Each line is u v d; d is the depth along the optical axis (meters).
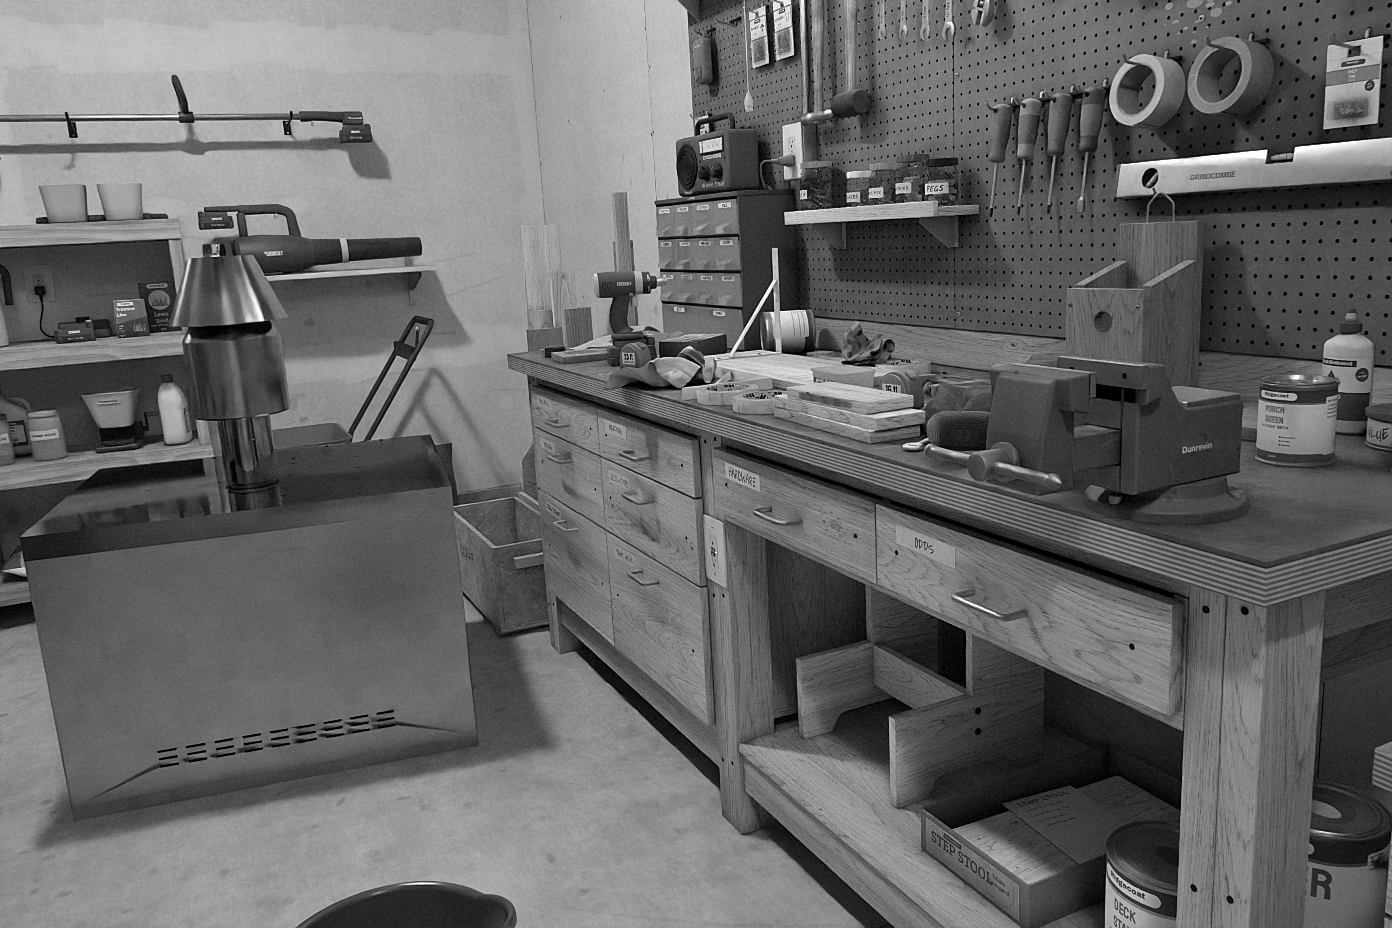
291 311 4.355
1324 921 1.436
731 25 2.945
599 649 2.920
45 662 2.343
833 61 2.567
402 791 2.470
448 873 2.138
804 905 1.975
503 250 4.695
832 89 2.587
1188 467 1.118
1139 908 1.353
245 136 4.181
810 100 2.678
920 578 1.496
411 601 2.559
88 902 2.109
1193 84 1.623
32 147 3.884
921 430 1.631
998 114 2.035
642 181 3.740
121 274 4.071
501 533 3.949
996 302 2.176
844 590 2.341
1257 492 1.204
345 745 2.574
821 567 2.305
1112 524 1.132
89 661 2.370
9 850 2.314
